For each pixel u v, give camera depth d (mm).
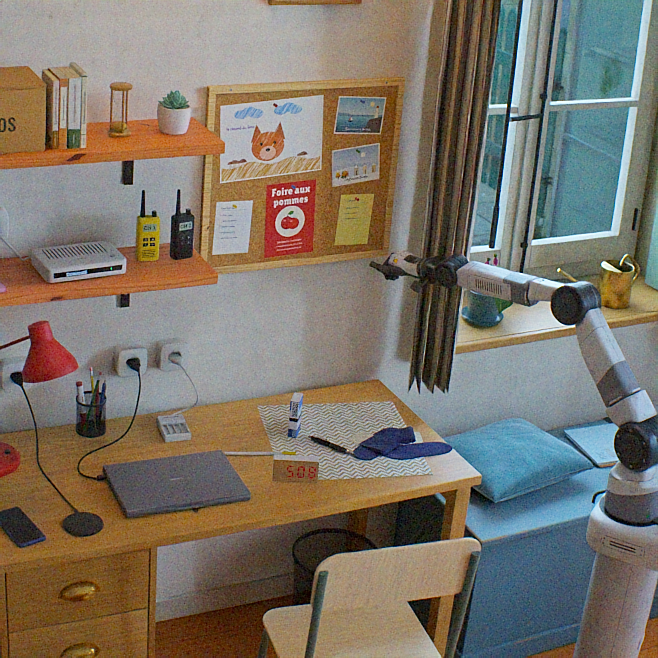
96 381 3458
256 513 3134
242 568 3933
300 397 3485
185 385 3637
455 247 3640
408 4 3545
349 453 3434
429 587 2873
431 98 3671
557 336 4130
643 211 4587
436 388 4017
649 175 4543
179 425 3480
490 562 3584
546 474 3728
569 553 3712
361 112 3576
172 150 3137
